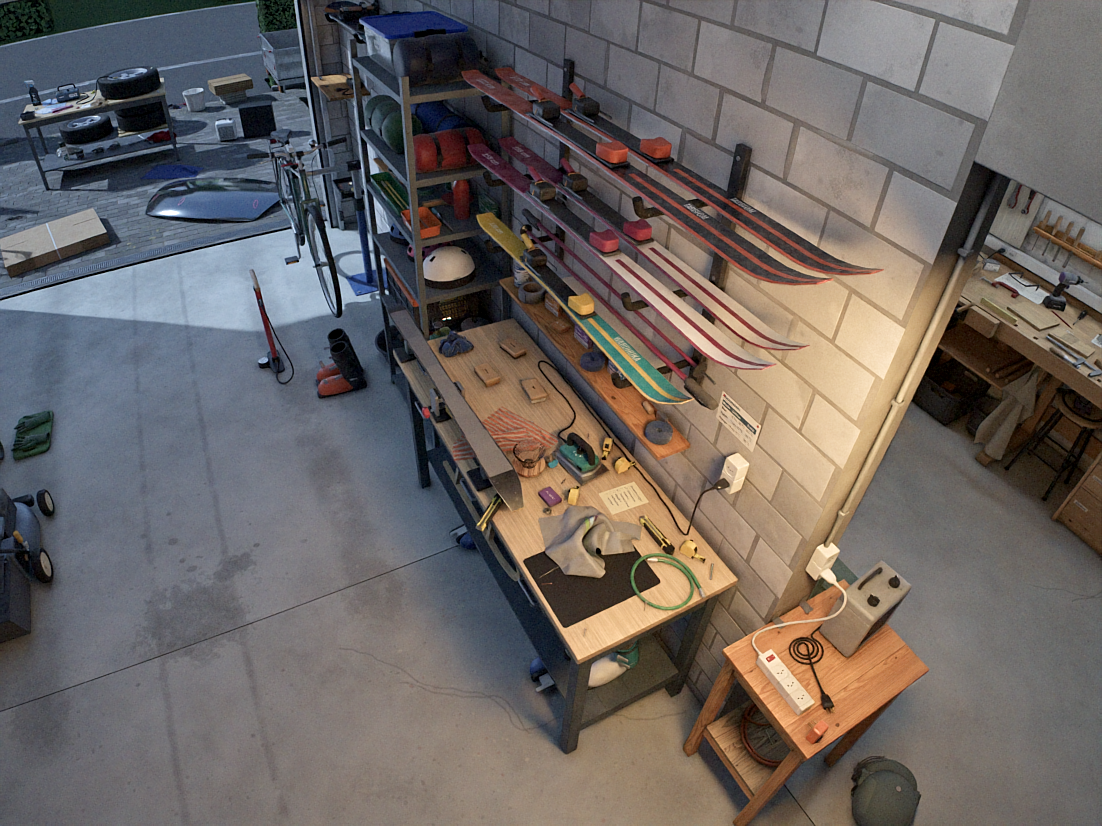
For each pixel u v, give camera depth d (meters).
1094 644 2.861
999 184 1.189
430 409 2.677
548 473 2.458
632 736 2.565
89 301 4.746
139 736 2.430
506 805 2.348
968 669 2.786
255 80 9.243
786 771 1.894
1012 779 2.400
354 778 2.390
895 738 2.555
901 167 1.233
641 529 2.278
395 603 2.982
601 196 2.239
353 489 3.481
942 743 2.532
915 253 1.264
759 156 1.558
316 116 5.053
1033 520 3.459
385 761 2.447
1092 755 2.451
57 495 3.329
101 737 2.407
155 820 2.197
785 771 1.899
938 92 1.112
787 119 1.447
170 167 6.709
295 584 3.026
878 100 1.227
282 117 7.933
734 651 2.003
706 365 1.935
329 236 5.567
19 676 2.554
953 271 1.284
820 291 1.519
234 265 5.173
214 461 3.582
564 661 2.573
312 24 4.548
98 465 3.510
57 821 2.139
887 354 1.399
